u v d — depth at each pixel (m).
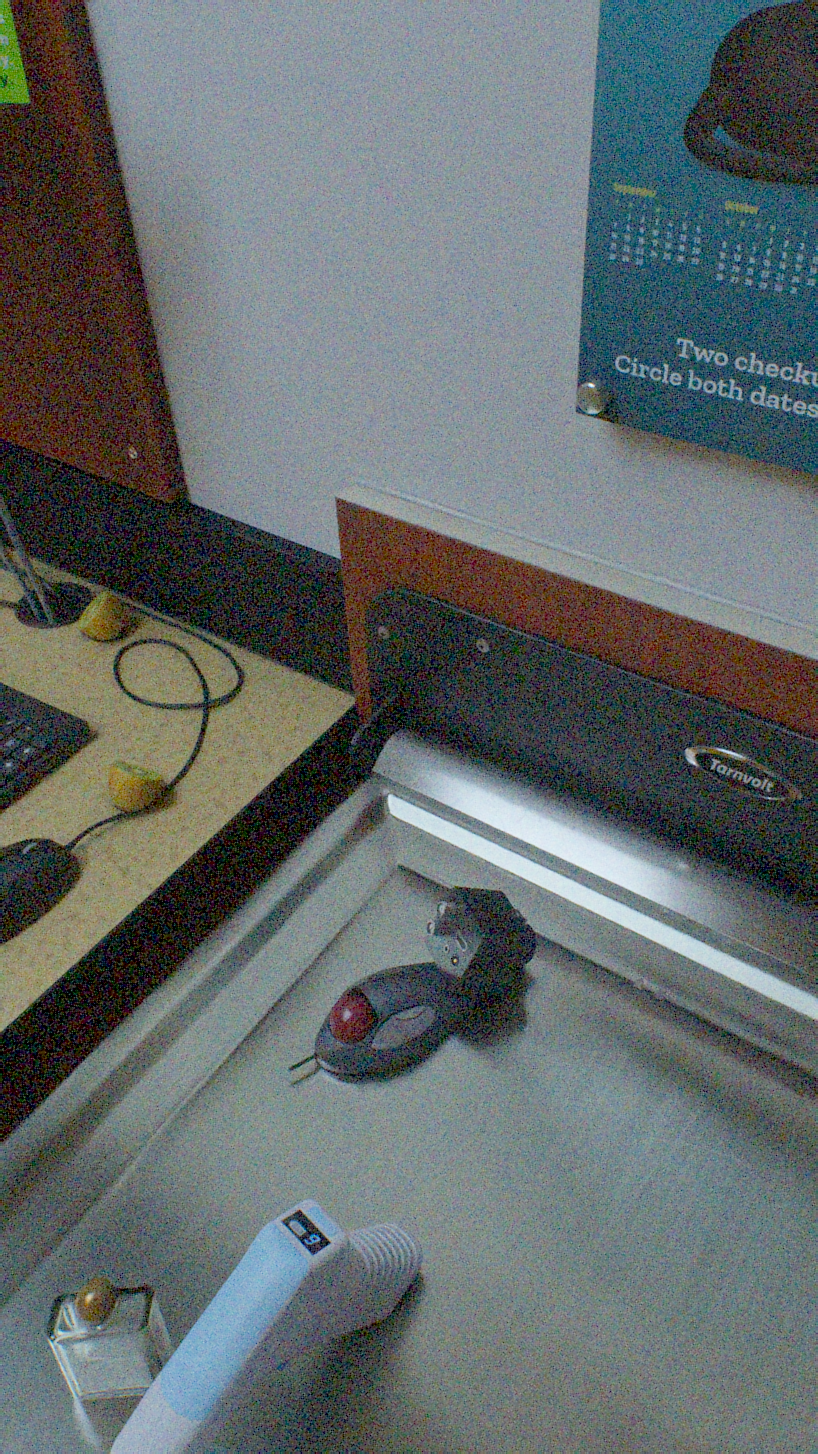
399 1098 0.774
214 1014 0.826
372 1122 0.763
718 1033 0.803
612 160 0.674
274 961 0.857
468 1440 0.635
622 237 0.694
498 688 0.942
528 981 0.837
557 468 0.835
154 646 1.149
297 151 0.817
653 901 0.873
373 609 0.975
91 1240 0.717
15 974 0.867
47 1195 0.738
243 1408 0.650
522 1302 0.682
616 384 0.747
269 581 1.062
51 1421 0.652
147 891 0.919
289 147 0.819
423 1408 0.646
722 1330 0.670
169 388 1.024
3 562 1.238
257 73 0.803
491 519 0.896
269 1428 0.643
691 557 0.813
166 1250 0.711
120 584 1.203
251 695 1.089
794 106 0.609
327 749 1.058
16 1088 0.874
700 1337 0.667
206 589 1.124
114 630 1.144
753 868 0.892
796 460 0.707
